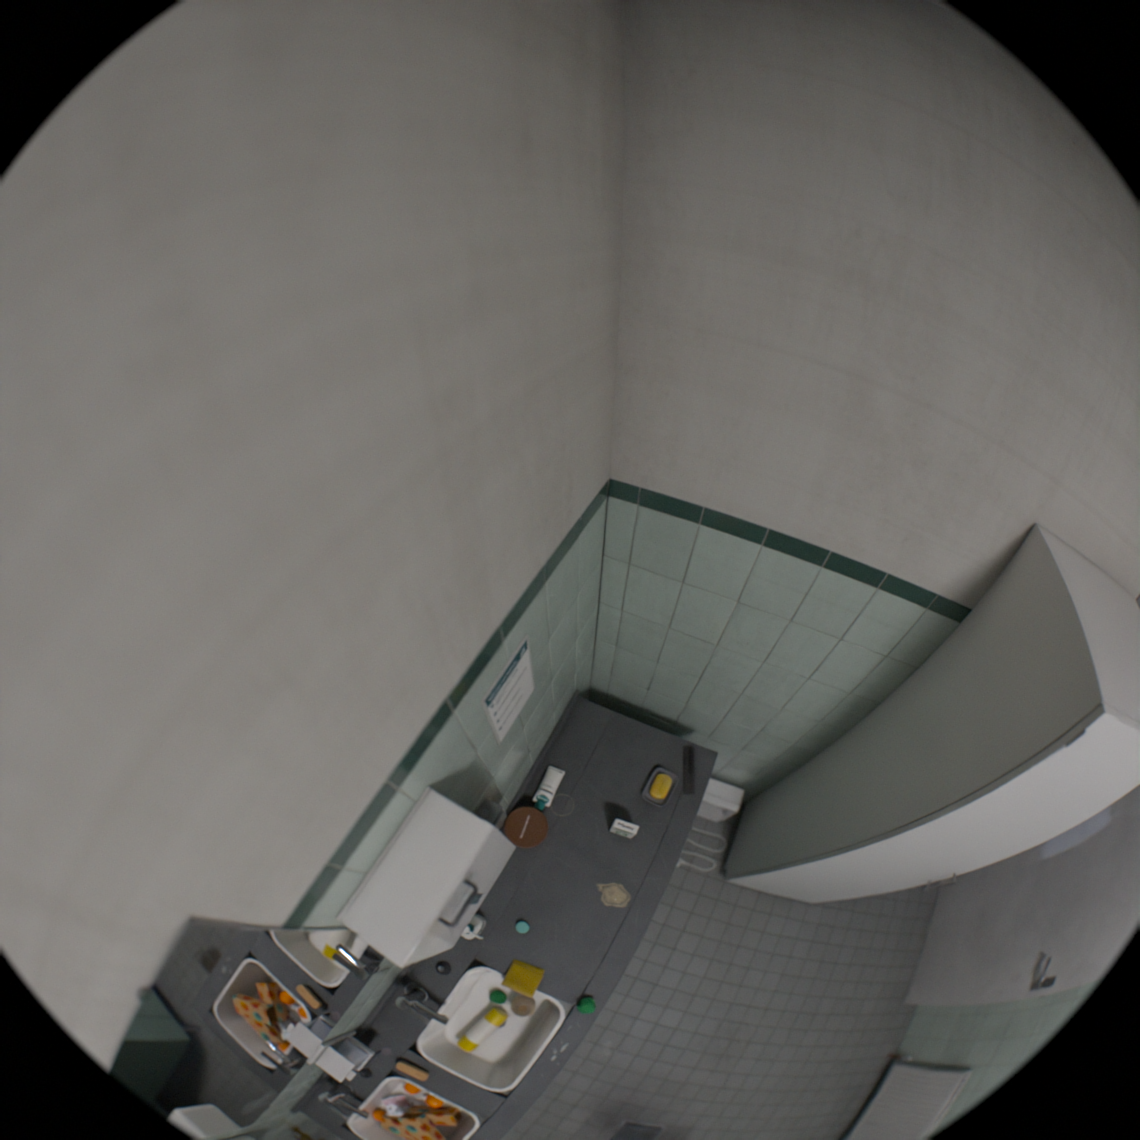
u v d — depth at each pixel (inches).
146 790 6.72
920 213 11.97
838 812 36.41
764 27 6.94
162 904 6.34
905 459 23.05
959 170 7.93
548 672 40.82
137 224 3.12
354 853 17.84
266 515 9.72
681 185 18.60
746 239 19.43
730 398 27.67
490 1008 31.04
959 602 26.38
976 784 17.04
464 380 15.57
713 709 55.06
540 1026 29.09
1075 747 9.22
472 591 22.05
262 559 9.98
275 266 6.89
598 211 18.93
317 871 14.96
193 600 8.08
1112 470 10.51
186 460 6.96
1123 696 6.90
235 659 9.75
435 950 20.22
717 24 8.05
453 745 25.80
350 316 9.71
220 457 7.83
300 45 2.65
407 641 17.96
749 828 62.89
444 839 21.47
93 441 4.51
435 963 31.54
